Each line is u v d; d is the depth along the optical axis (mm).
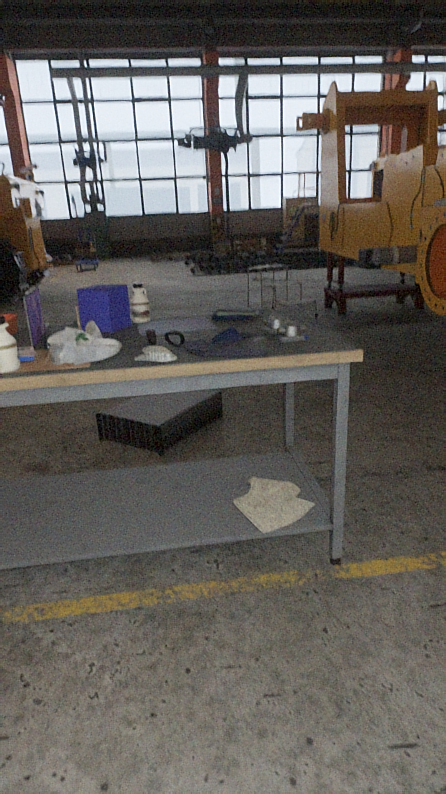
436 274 3528
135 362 1607
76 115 15718
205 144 15372
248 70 15081
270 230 18034
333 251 6306
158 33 15651
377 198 6558
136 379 1569
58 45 15405
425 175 4097
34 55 15406
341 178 5960
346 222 5811
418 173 4198
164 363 1581
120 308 2083
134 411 3081
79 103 15983
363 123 6240
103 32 15452
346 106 6151
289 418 2479
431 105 5948
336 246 6139
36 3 14996
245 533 1857
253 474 2270
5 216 7436
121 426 3012
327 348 1663
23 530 1938
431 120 5977
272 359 1607
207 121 15933
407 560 1953
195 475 2286
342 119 5848
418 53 16816
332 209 6162
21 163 15616
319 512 1964
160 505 2062
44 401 1582
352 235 5673
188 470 2333
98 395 1600
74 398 1592
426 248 3479
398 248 3950
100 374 1548
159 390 1621
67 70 14463
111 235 17373
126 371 1556
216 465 2367
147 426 2919
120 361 1626
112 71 14620
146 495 2141
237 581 1885
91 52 15480
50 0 15018
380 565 1933
